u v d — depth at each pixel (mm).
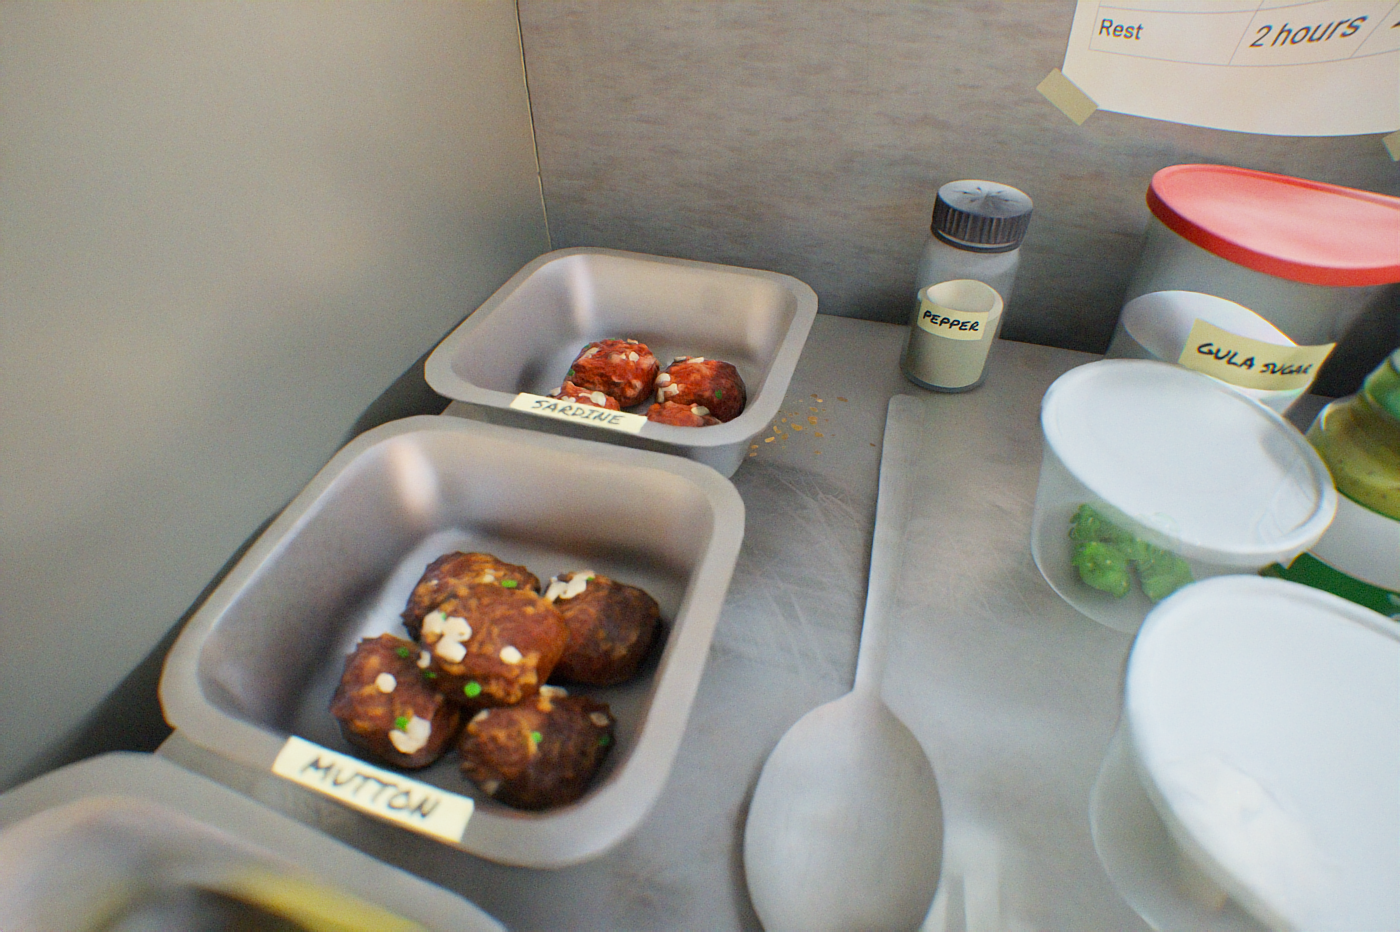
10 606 228
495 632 263
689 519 288
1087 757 265
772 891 224
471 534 335
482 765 245
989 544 346
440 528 333
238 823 183
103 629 255
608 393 418
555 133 495
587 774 253
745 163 473
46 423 225
